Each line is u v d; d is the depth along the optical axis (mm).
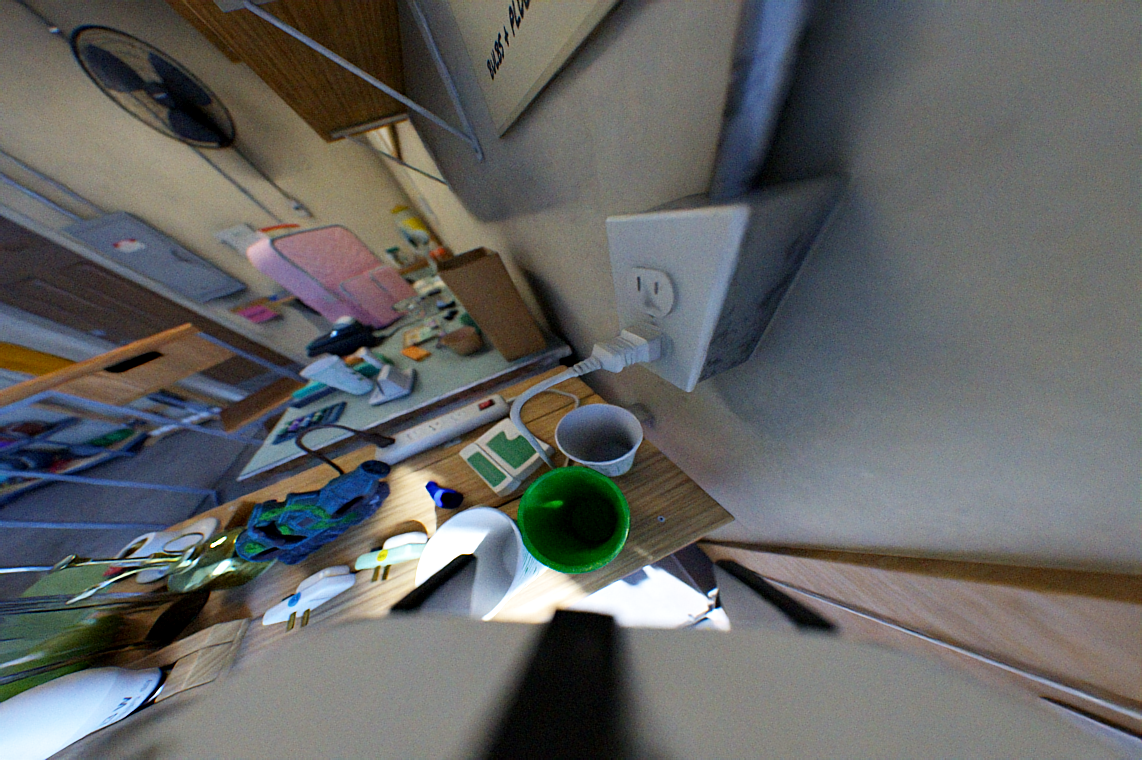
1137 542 73
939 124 59
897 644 183
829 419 132
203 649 223
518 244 385
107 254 1563
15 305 1683
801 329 114
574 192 189
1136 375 58
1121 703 88
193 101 1266
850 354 104
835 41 63
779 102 70
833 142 73
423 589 64
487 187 340
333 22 225
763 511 265
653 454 284
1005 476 88
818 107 72
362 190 1826
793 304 110
